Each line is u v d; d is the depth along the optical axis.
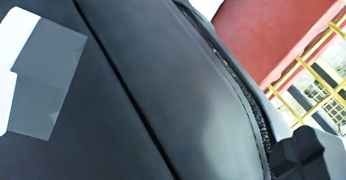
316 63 2.412
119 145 0.081
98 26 0.098
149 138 0.081
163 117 0.084
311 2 0.274
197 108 0.091
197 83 0.100
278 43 0.300
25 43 0.054
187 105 0.090
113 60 0.092
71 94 0.091
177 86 0.093
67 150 0.088
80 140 0.086
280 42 0.299
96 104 0.087
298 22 0.285
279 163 0.087
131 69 0.090
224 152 0.088
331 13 0.271
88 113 0.087
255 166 0.104
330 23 0.334
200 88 0.099
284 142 0.088
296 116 0.372
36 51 0.055
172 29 0.117
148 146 0.079
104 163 0.082
